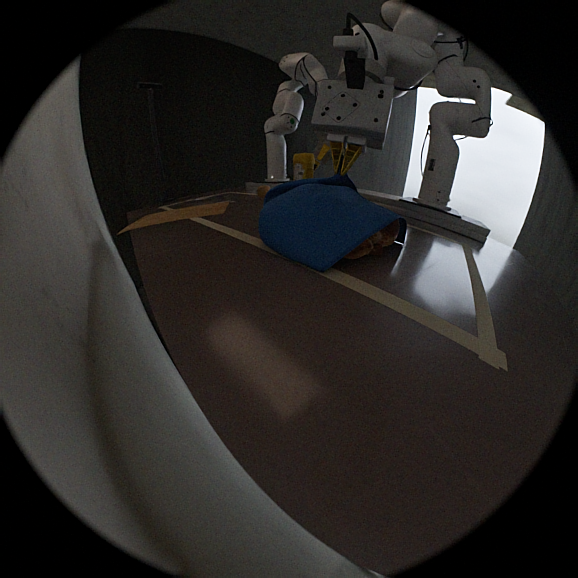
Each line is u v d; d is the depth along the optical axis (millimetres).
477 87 138
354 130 189
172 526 50
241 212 414
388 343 107
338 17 542
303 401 80
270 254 214
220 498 140
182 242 261
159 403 250
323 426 70
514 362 74
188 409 430
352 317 128
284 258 205
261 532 114
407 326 117
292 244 190
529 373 62
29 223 77
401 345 104
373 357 99
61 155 194
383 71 140
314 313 132
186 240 267
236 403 79
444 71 173
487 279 171
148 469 90
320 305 139
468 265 202
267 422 72
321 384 88
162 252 233
